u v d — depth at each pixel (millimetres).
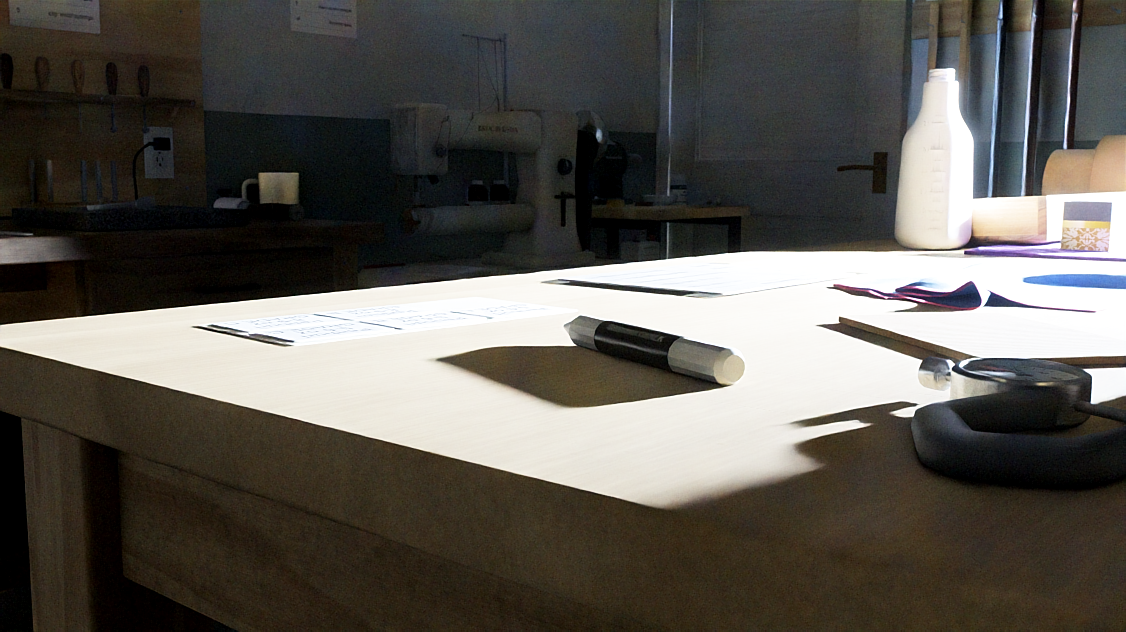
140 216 1876
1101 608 218
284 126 2795
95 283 1813
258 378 453
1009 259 1104
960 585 231
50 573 580
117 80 2389
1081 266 1025
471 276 2547
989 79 4717
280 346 535
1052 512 280
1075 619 216
